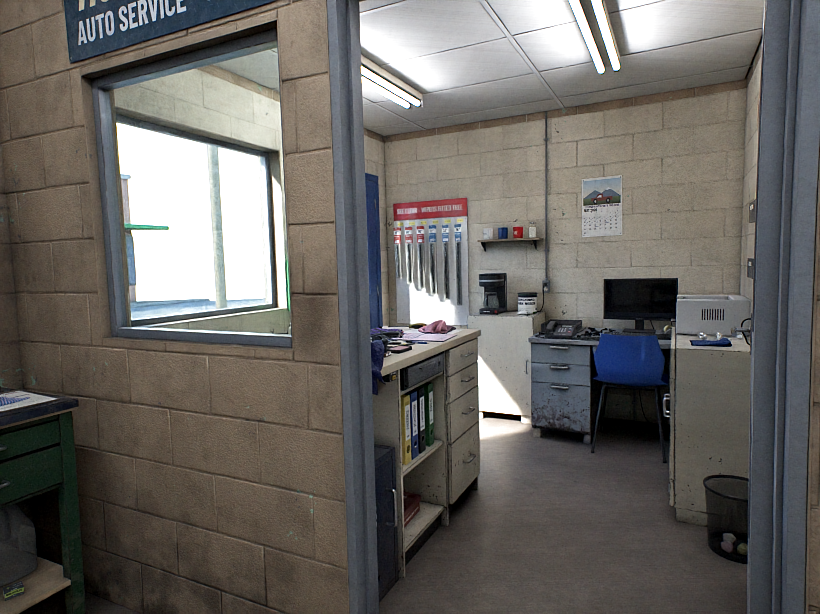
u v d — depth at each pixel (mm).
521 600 2020
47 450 1789
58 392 2135
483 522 2618
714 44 3037
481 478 3141
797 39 1014
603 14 2414
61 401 1807
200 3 1611
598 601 2006
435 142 4724
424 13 2544
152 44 1726
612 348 3414
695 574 2164
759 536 1180
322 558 1587
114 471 2010
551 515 2673
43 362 2159
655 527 2537
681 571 2186
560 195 4274
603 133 4092
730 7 2594
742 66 3431
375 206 4814
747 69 3469
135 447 1942
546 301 4397
